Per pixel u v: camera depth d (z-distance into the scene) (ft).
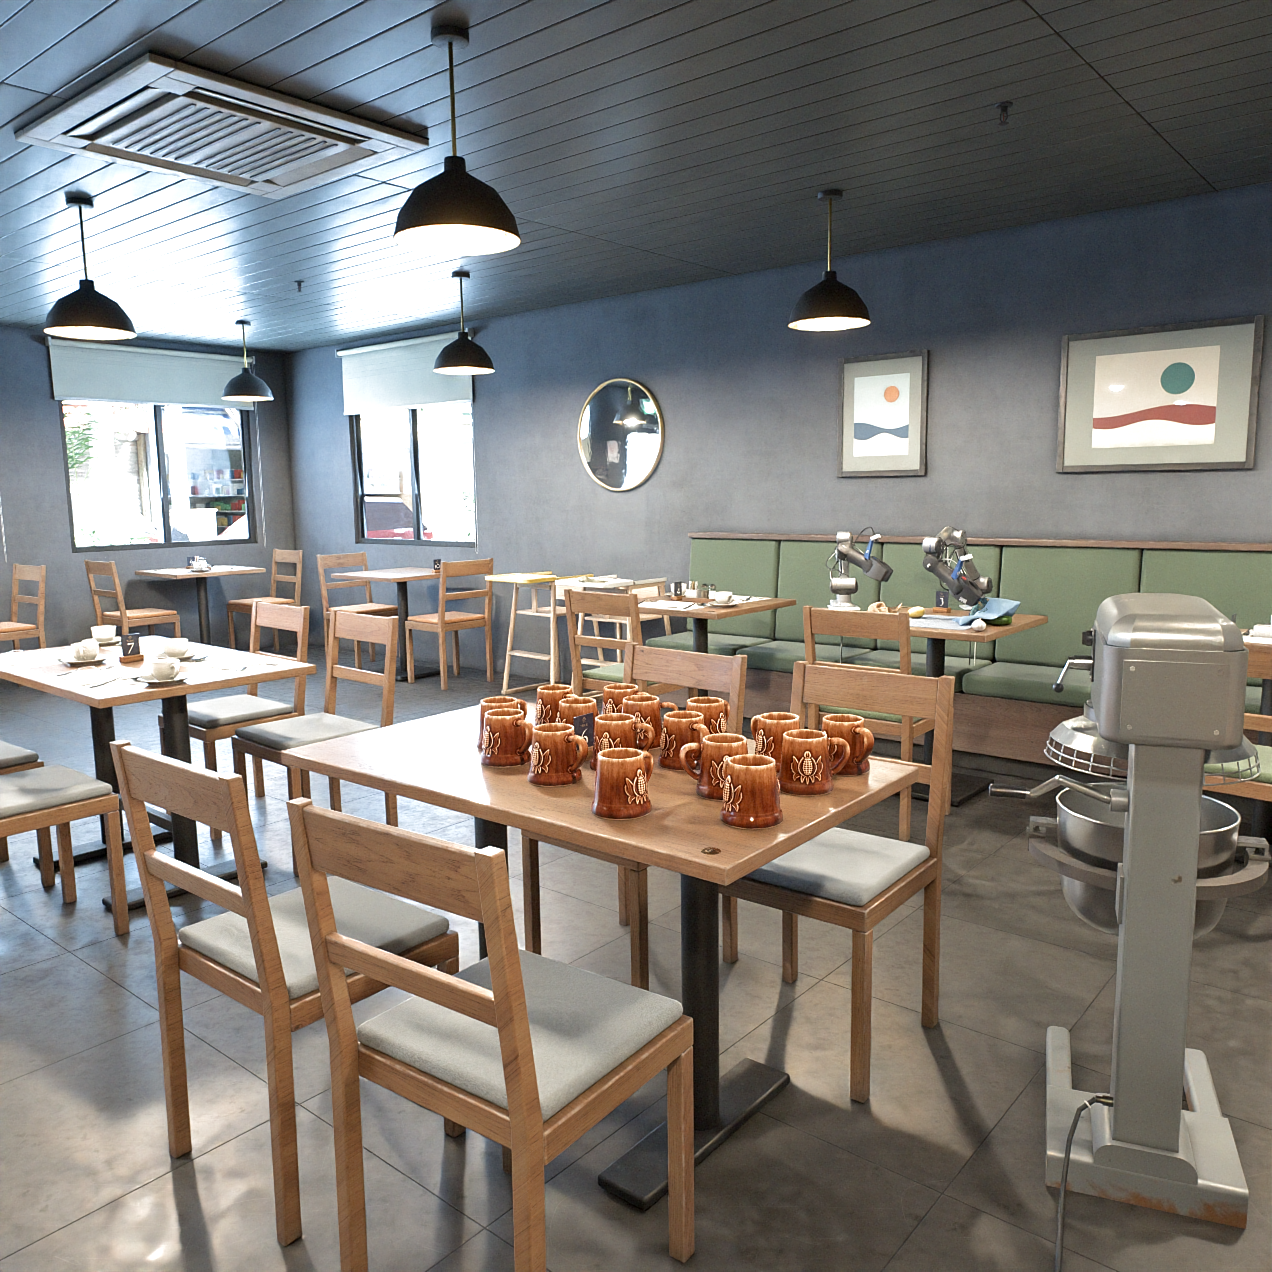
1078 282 15.281
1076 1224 6.018
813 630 12.855
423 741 7.747
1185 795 5.808
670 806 6.075
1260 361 13.869
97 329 14.326
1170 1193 6.089
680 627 20.888
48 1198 6.373
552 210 14.443
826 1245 5.881
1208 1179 6.047
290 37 8.850
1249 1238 5.887
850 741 6.648
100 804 9.920
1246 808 13.327
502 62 9.430
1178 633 5.698
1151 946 5.985
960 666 15.870
